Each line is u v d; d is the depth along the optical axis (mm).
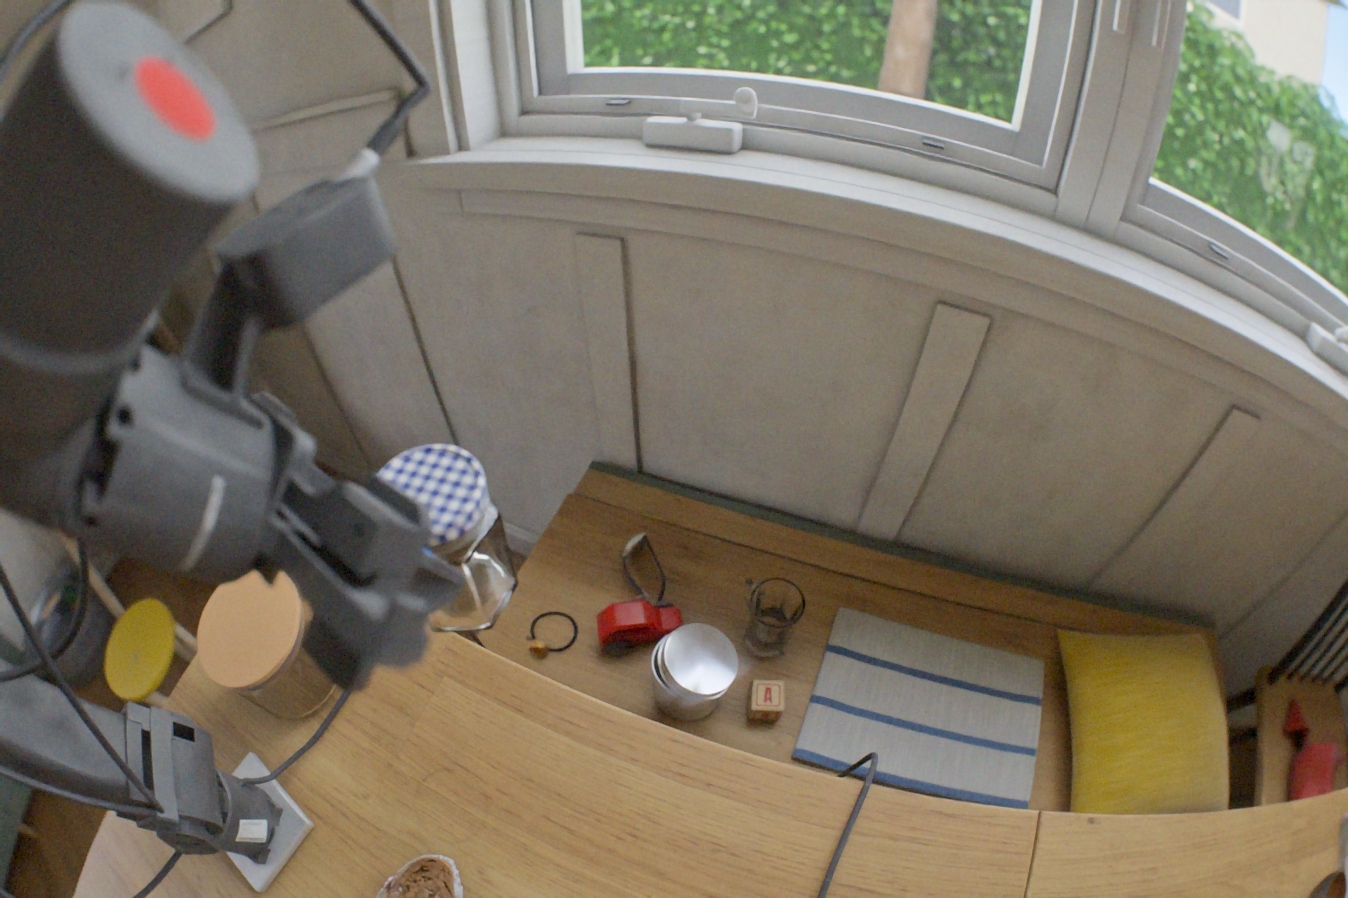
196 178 56
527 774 310
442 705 341
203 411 104
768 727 593
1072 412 536
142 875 168
